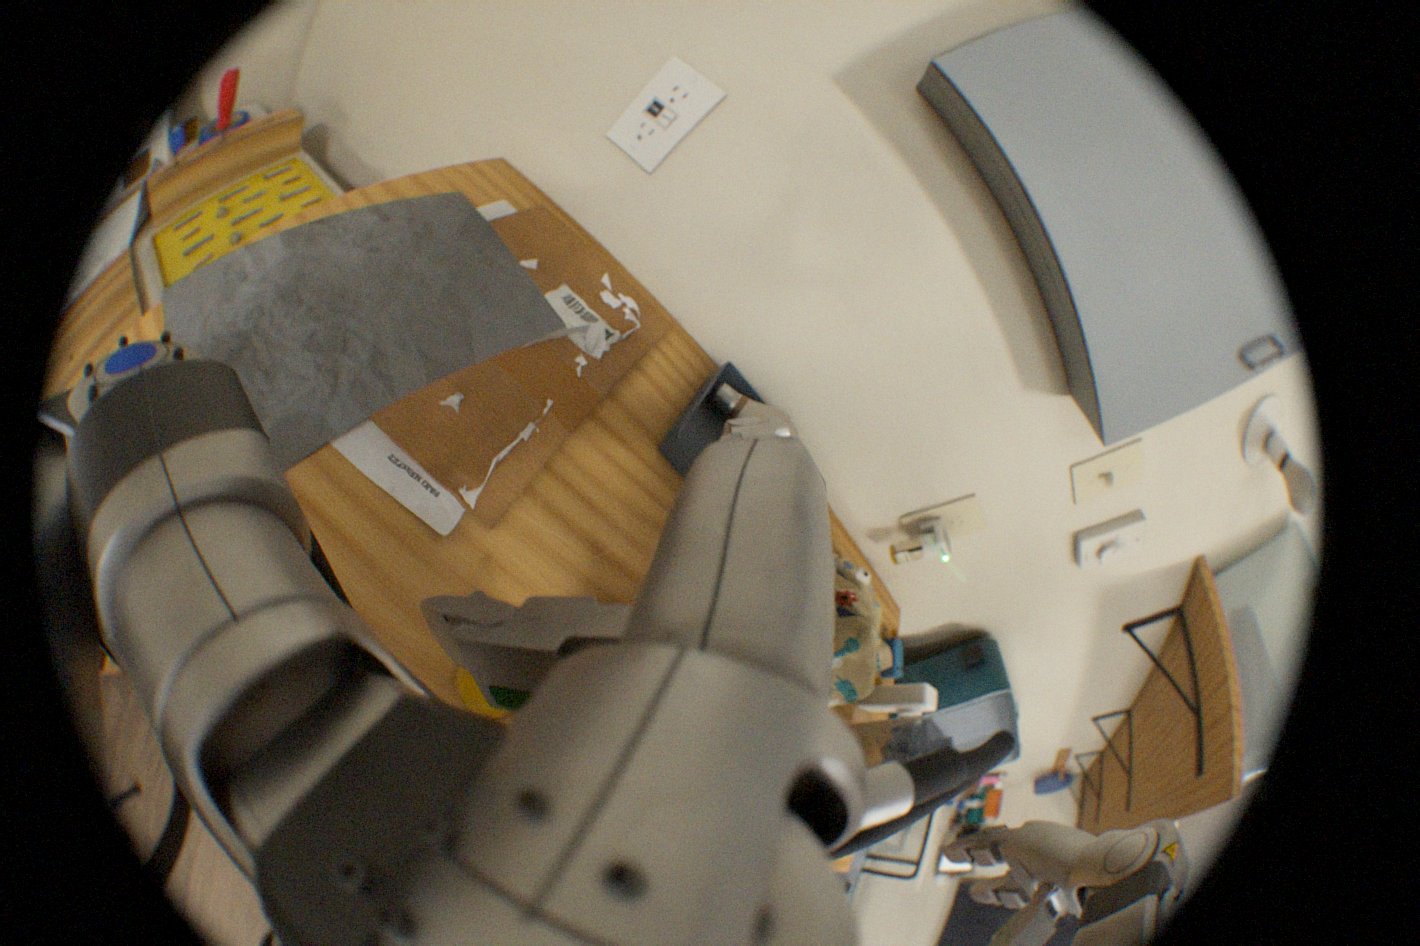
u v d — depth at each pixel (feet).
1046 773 3.404
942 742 2.618
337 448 0.529
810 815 0.178
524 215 0.966
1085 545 1.047
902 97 0.495
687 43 0.555
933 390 1.099
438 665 0.562
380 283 0.622
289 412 0.464
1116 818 1.065
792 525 0.219
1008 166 0.381
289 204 0.698
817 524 0.237
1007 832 0.432
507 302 0.850
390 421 0.602
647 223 1.083
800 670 0.169
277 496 0.174
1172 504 0.697
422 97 0.765
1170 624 0.939
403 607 0.552
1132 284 0.339
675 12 0.466
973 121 0.360
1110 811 1.292
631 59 0.629
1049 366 0.809
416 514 0.605
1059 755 2.622
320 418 0.507
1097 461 0.866
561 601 0.315
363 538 0.534
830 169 0.752
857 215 0.823
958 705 1.575
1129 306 0.377
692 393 1.248
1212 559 0.578
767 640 0.173
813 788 0.179
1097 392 0.568
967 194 0.617
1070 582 1.271
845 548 1.668
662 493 1.032
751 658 0.168
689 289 1.222
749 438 0.346
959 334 0.924
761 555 0.209
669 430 1.100
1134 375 0.463
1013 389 0.936
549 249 0.997
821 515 0.255
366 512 0.548
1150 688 1.155
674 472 1.084
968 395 1.042
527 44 0.593
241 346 0.386
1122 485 0.837
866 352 1.126
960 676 1.689
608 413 0.989
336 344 0.539
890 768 0.165
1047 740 2.541
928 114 0.499
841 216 0.846
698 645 0.177
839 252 0.930
